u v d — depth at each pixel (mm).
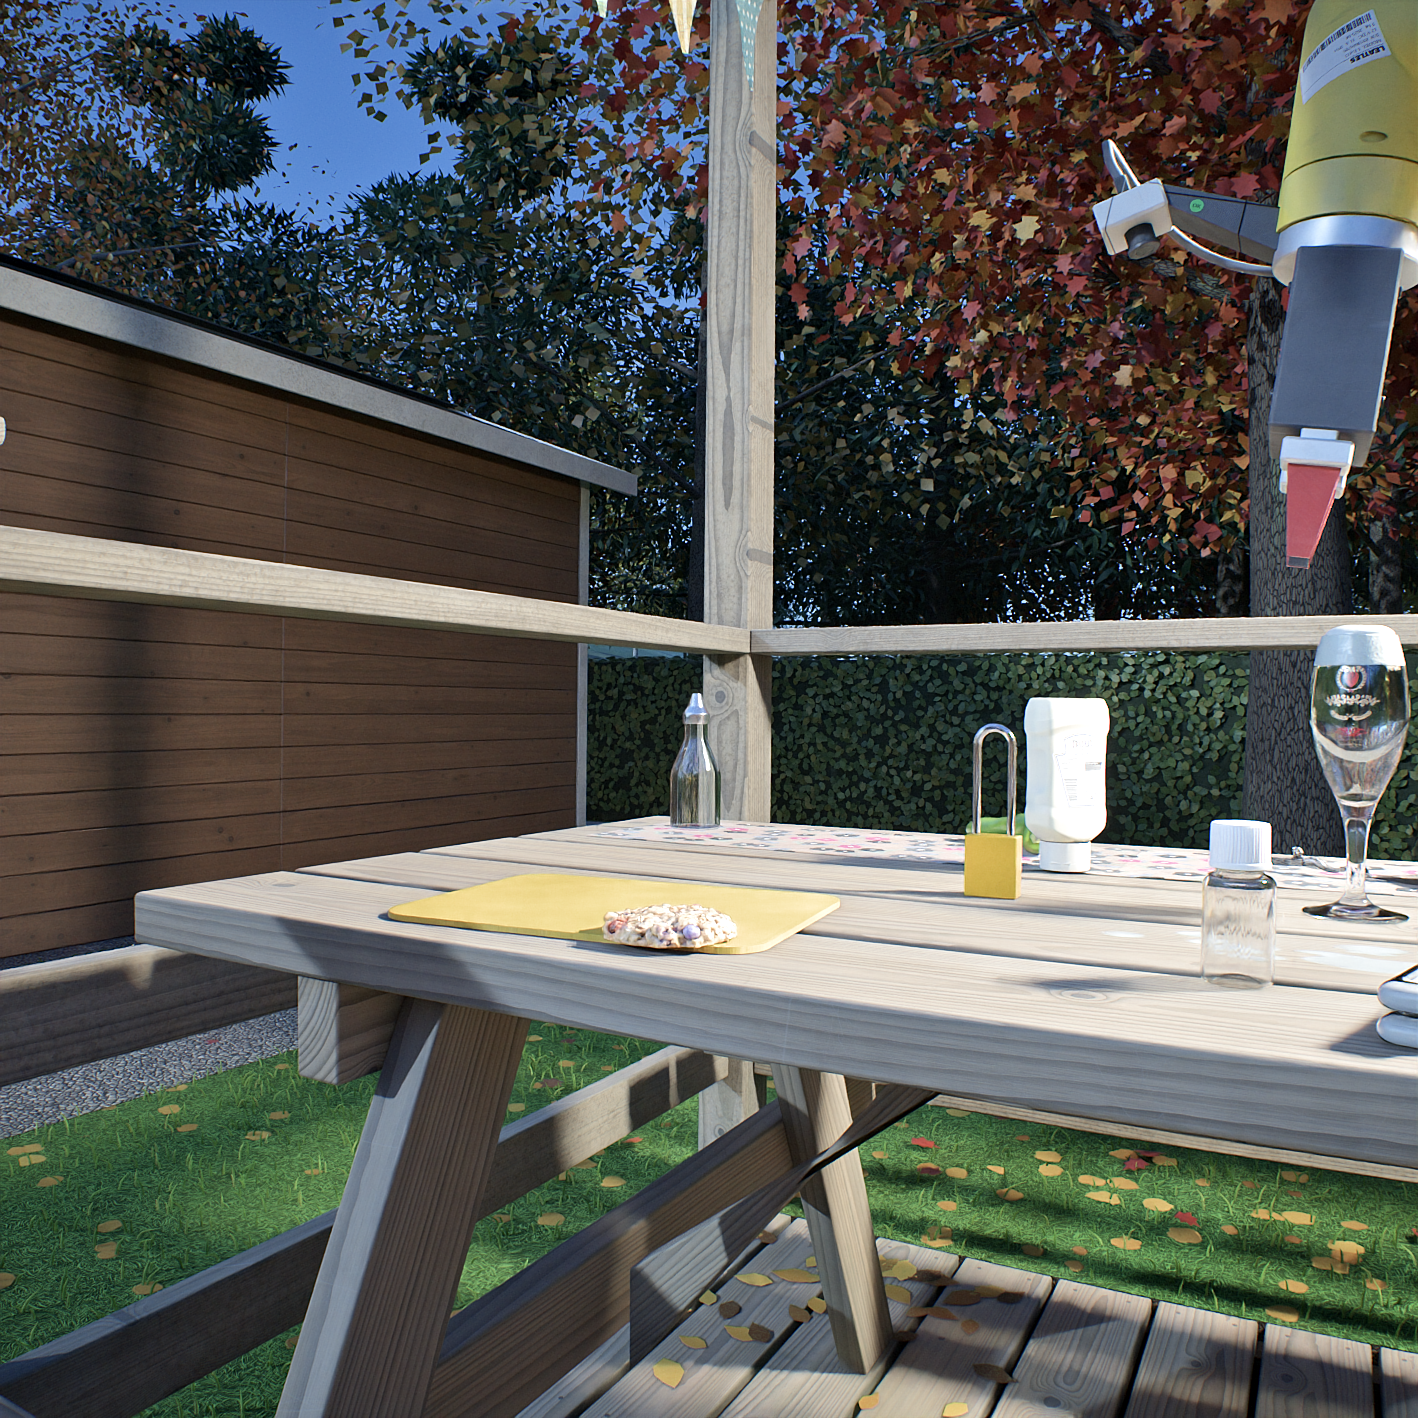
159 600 974
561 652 6451
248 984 1036
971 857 823
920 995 539
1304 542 534
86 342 3921
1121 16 5591
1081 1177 2077
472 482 5764
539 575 6264
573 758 6563
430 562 5502
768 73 1911
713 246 1902
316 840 4895
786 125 6221
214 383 4400
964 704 7178
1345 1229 1838
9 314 3673
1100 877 921
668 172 6191
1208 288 5446
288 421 4728
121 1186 1966
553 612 1392
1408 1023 445
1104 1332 1539
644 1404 1374
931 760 7297
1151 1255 1766
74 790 3914
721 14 1896
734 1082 1875
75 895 3917
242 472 4528
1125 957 621
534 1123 1424
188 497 4309
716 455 1897
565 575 6476
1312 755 4921
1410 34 498
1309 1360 1452
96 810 3988
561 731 6458
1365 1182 2009
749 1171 1217
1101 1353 1486
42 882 3810
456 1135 748
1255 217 556
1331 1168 1466
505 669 6015
